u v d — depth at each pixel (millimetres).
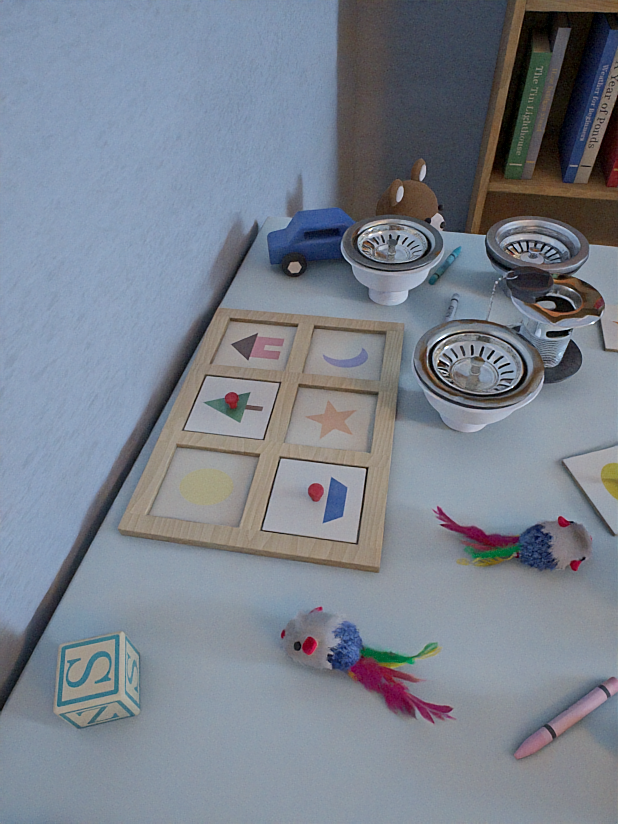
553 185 1239
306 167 1082
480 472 510
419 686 392
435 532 471
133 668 387
